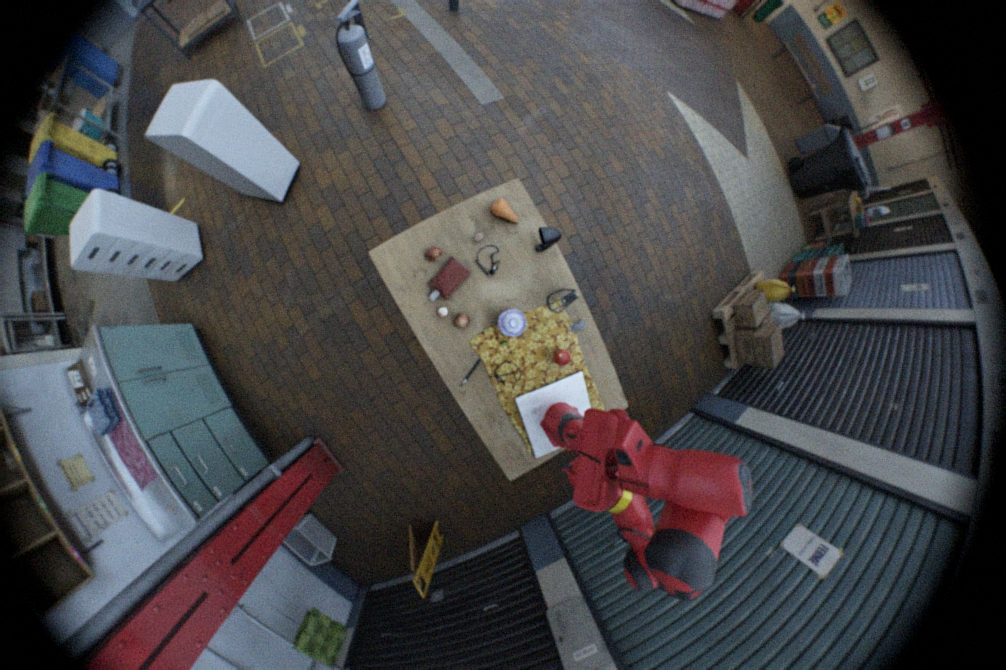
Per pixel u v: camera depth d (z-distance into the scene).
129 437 0.589
